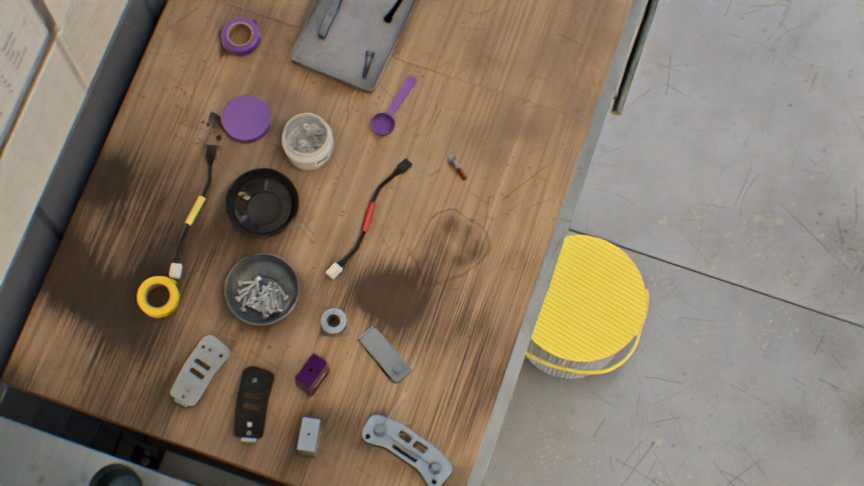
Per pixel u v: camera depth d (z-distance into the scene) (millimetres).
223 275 2276
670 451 3105
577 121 2351
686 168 3285
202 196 2303
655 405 3133
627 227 3245
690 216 3253
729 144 3301
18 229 2154
